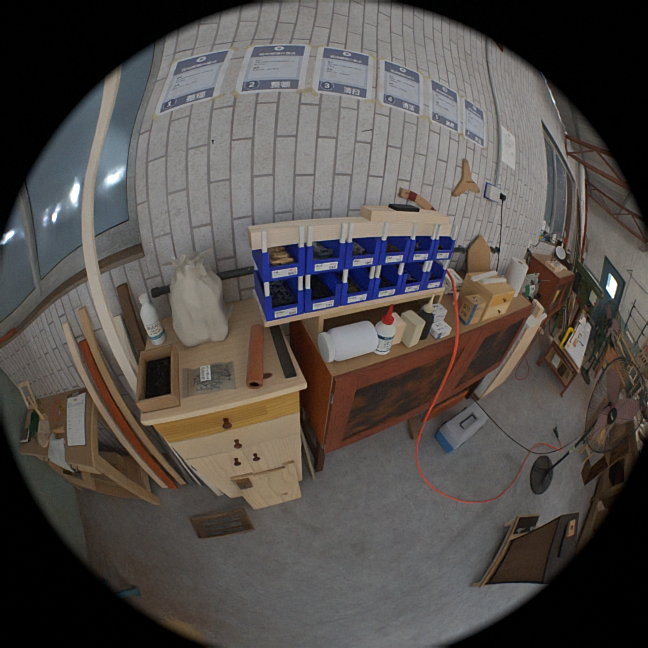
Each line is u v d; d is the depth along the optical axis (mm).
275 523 1088
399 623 341
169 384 577
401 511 1167
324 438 956
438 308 864
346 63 391
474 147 776
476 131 703
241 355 693
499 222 1177
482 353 1125
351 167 721
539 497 953
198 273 592
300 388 644
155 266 664
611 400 393
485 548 788
